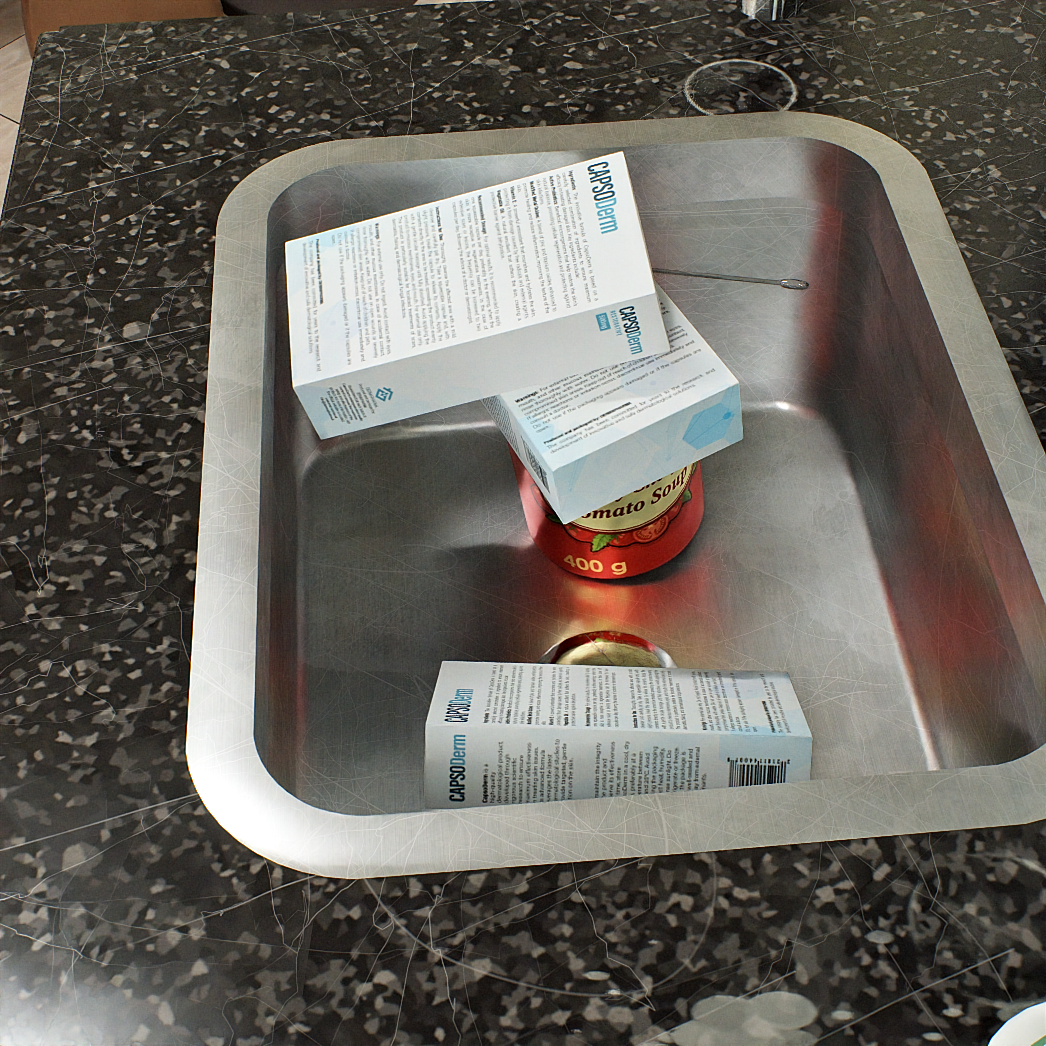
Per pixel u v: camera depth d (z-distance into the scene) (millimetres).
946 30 844
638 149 782
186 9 2408
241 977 501
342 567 839
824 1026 487
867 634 804
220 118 804
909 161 768
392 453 893
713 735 672
